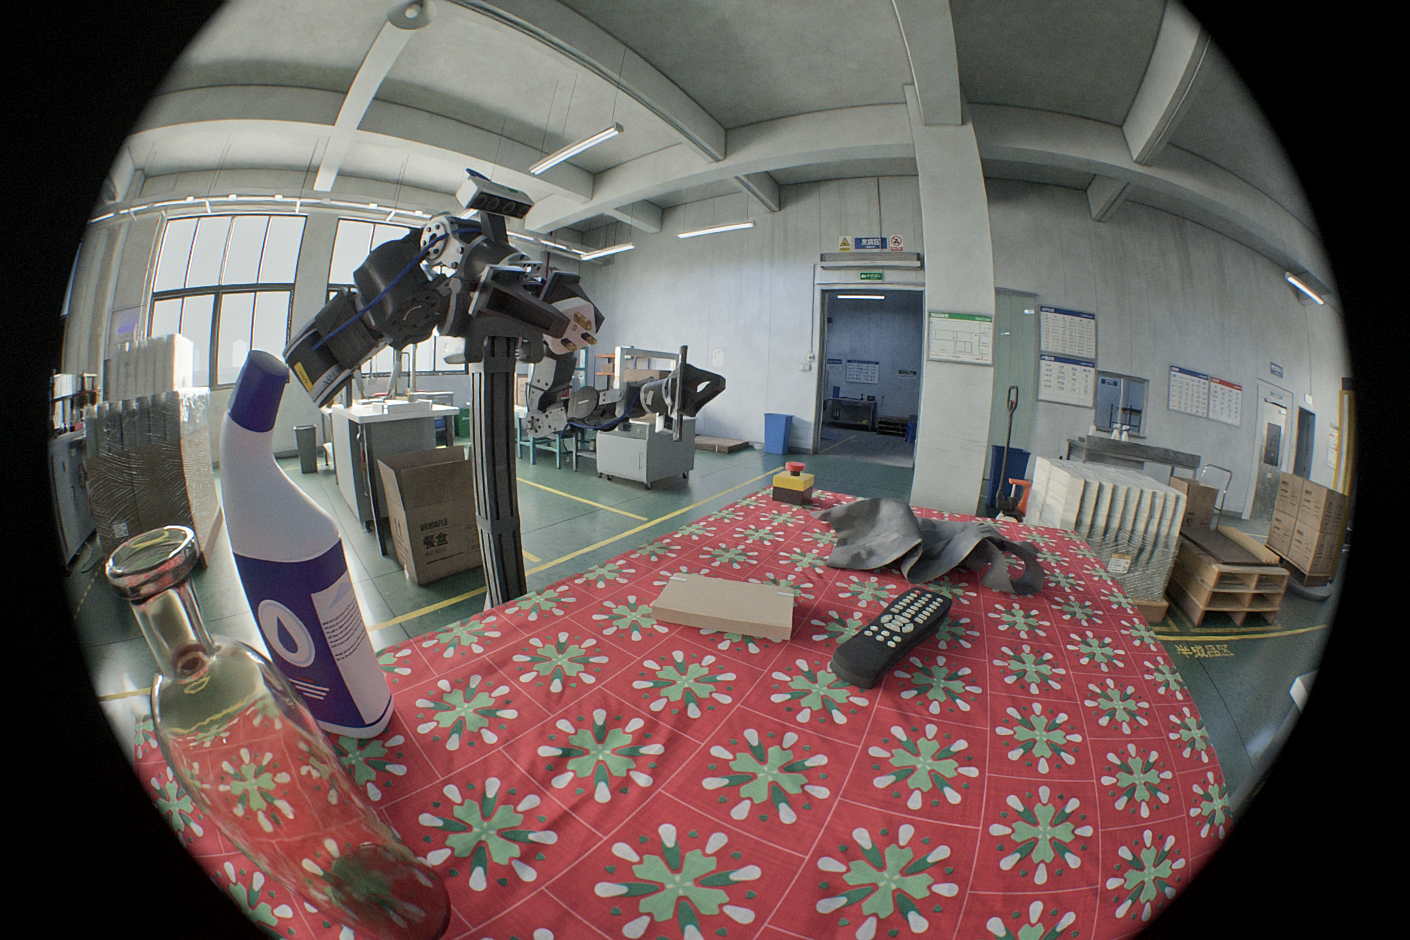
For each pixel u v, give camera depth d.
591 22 2.136
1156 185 1.630
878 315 10.068
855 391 10.716
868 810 0.163
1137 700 0.160
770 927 0.091
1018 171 3.532
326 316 0.276
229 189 1.589
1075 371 3.835
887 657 0.293
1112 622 0.288
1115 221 2.972
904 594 0.401
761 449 6.473
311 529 0.153
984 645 0.316
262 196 2.111
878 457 6.210
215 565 1.099
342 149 2.519
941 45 1.574
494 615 0.360
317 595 0.148
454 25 1.704
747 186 5.024
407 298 0.308
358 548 1.907
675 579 0.445
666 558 0.540
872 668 0.282
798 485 0.801
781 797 0.183
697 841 0.151
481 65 2.433
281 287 3.338
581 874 0.119
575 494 3.539
